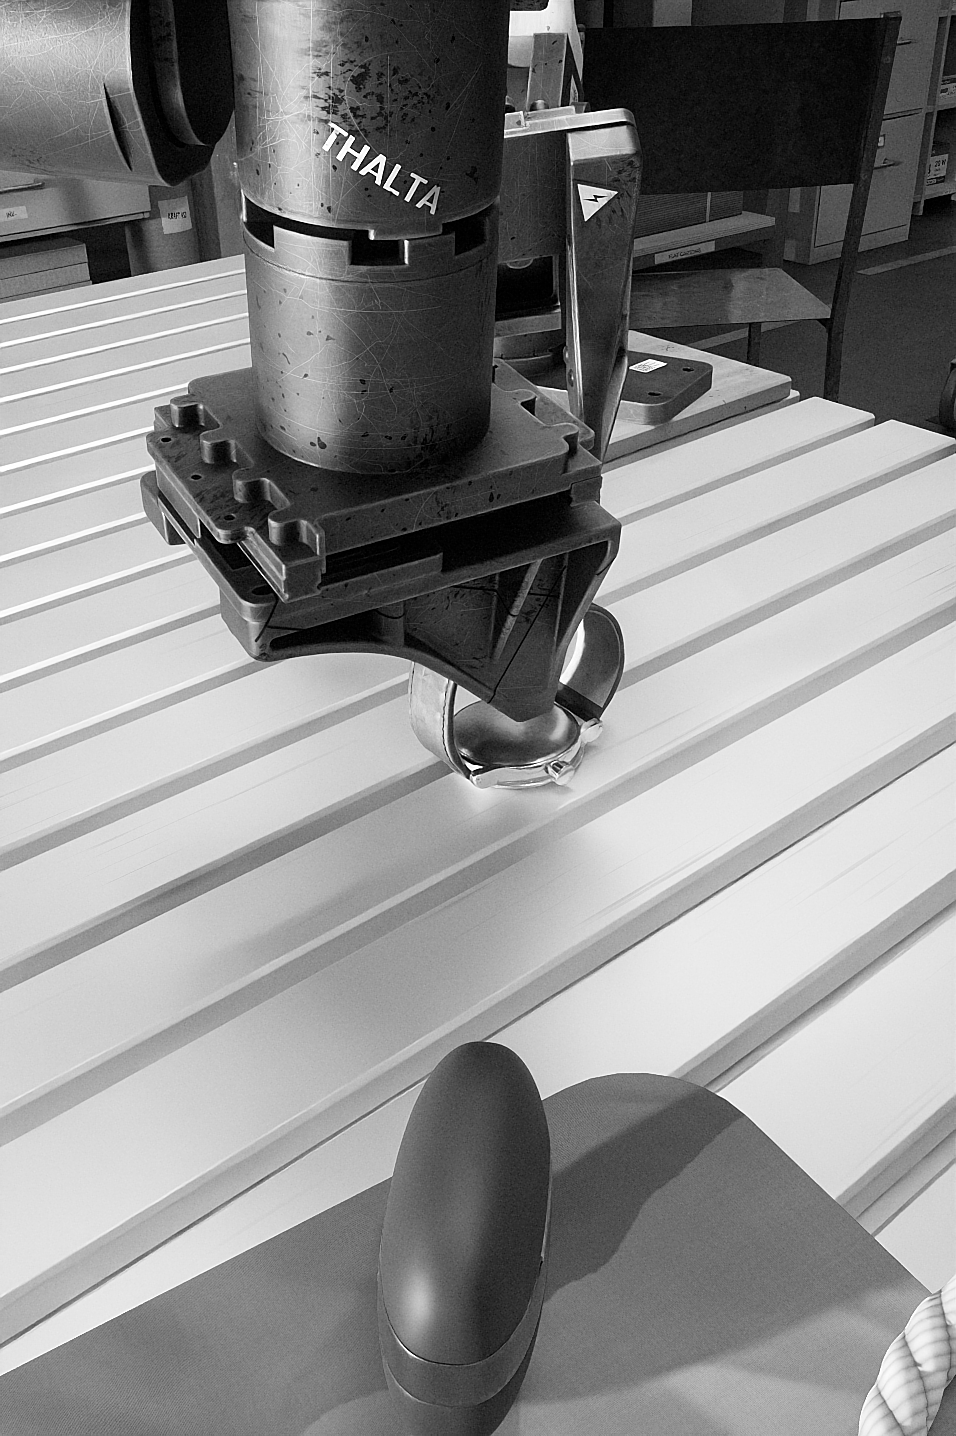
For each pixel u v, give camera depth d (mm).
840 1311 261
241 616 309
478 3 264
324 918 365
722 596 517
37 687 470
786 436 655
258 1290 267
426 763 427
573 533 344
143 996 341
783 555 546
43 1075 320
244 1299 265
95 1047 327
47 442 668
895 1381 237
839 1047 322
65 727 448
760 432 660
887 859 381
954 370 2710
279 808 407
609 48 1642
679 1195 284
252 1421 245
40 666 484
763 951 351
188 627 504
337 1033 329
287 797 412
